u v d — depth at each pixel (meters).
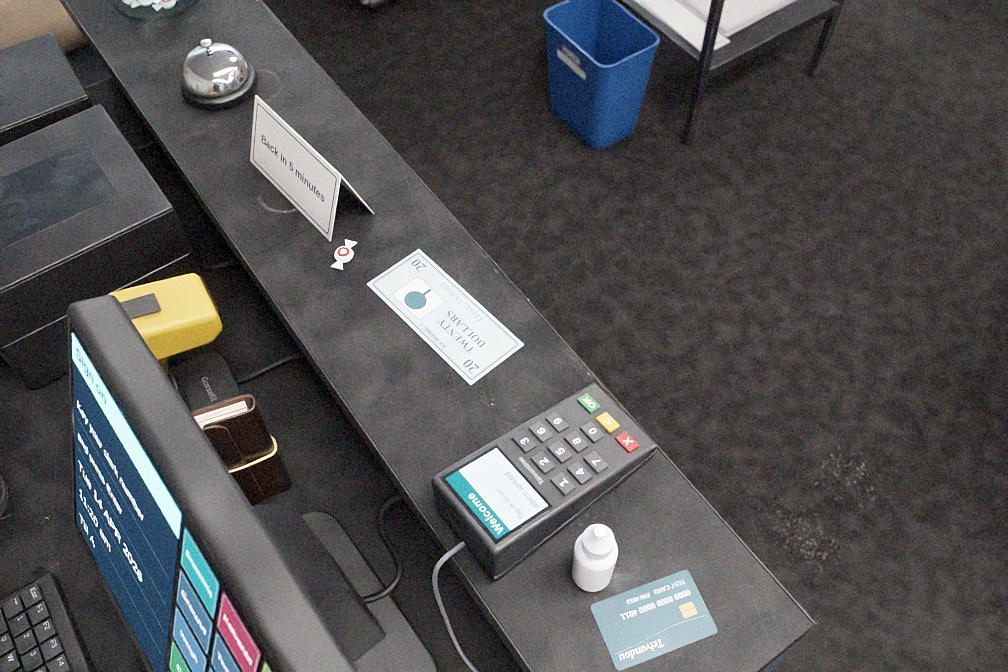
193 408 1.008
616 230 2.411
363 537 0.946
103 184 0.993
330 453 0.999
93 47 1.119
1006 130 2.608
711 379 2.156
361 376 0.836
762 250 2.371
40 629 0.869
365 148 0.998
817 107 2.665
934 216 2.431
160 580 0.643
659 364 2.180
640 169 2.533
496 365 0.841
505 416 0.812
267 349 1.075
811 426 2.085
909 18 2.886
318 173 0.898
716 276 2.325
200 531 0.551
